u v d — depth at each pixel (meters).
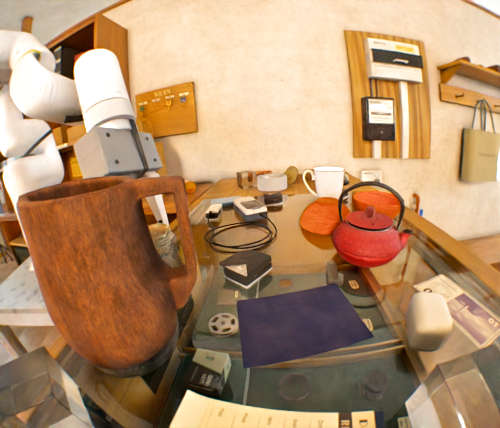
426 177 1.004
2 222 1.046
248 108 1.012
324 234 0.422
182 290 0.187
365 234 0.290
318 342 0.191
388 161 1.010
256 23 0.863
